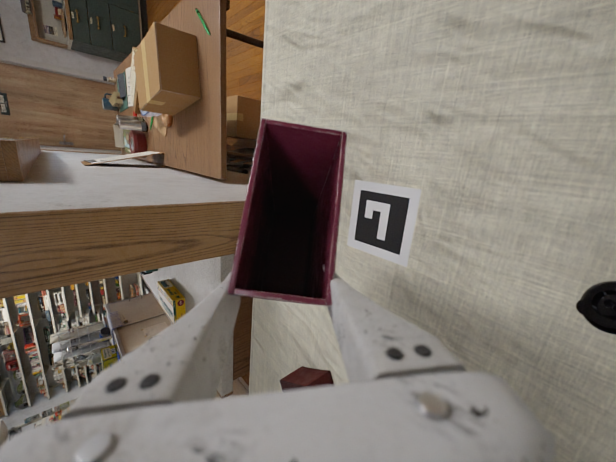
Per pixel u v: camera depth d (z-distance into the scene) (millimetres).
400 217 309
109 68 3858
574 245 206
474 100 243
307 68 389
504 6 219
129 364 77
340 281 129
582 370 211
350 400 55
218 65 815
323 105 375
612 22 180
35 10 3259
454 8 245
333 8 343
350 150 350
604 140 188
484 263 252
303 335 474
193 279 798
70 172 875
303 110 405
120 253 440
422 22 267
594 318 186
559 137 205
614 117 184
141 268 467
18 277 365
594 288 181
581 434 216
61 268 393
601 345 202
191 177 1028
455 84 252
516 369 244
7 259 354
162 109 1054
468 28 239
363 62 321
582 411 214
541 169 215
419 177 288
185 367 76
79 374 4330
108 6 3315
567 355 217
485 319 258
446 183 269
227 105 1911
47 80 3555
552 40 201
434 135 271
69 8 3102
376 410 53
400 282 320
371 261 347
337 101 356
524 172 223
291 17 400
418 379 60
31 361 3873
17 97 3417
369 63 315
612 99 184
